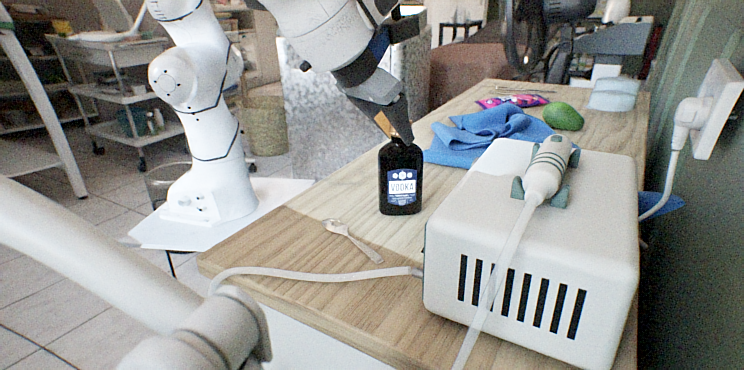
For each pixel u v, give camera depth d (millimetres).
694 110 454
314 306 431
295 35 412
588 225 349
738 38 563
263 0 393
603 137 871
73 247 179
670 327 473
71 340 1442
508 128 860
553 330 342
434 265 378
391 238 541
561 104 898
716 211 411
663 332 499
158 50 2624
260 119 2755
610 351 328
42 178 2632
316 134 2125
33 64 3506
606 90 1228
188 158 2896
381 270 482
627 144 833
